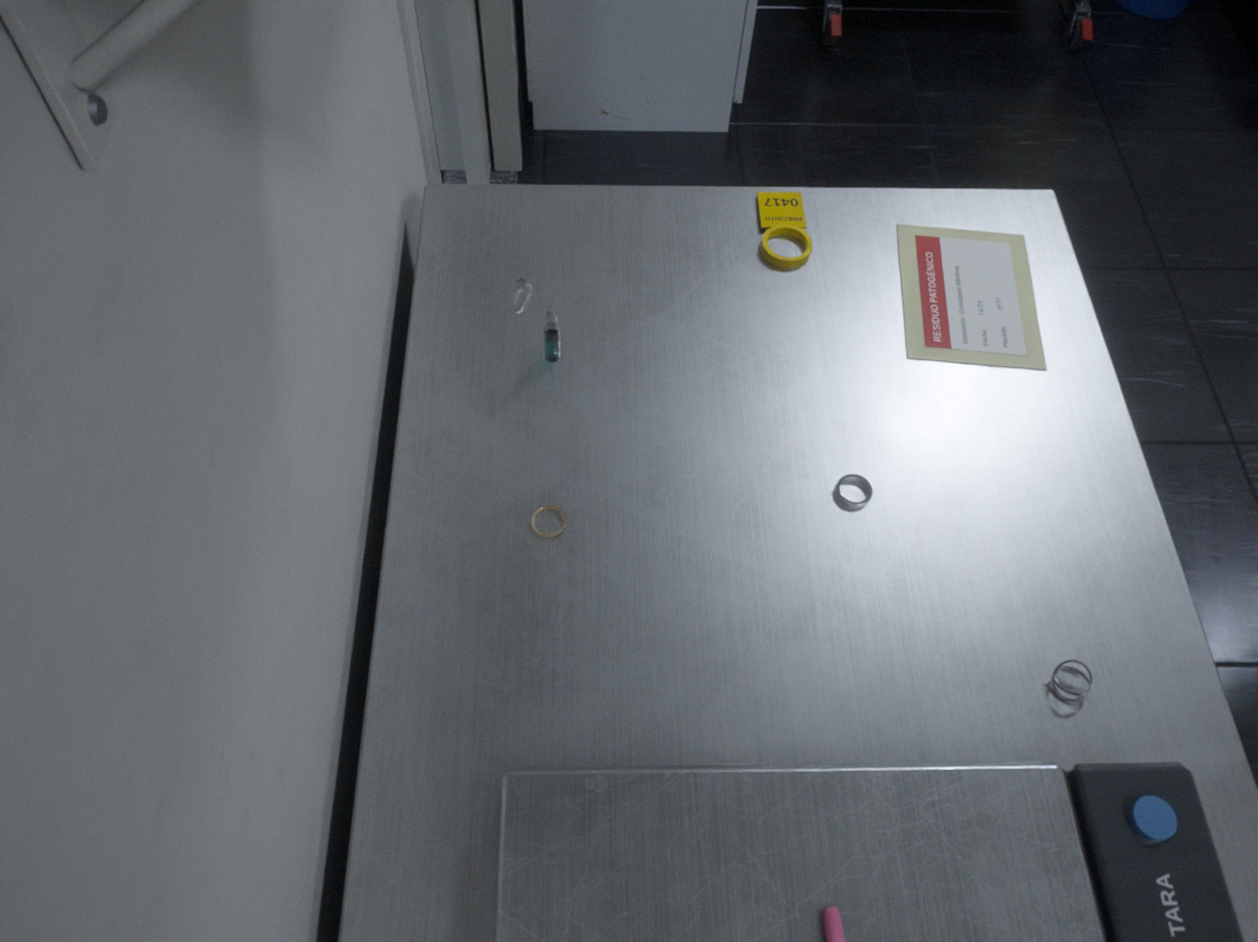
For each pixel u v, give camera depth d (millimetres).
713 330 668
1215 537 1662
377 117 645
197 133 345
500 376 643
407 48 743
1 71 229
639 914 444
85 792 267
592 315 671
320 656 505
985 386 652
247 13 396
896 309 683
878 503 604
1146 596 578
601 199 728
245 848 393
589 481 605
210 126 357
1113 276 1957
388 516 590
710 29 1927
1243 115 2219
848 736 530
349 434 567
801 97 2199
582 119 2097
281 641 440
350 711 569
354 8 581
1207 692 549
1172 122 2198
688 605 565
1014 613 569
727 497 602
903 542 591
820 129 2148
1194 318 1908
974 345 667
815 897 450
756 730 530
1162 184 2096
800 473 613
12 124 233
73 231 261
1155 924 455
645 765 518
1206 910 459
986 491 611
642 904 446
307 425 481
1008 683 548
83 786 266
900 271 700
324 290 513
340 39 547
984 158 2118
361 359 598
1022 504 607
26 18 230
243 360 391
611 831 462
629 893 449
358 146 591
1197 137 2176
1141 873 466
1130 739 534
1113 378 659
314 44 495
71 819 260
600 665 545
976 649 557
